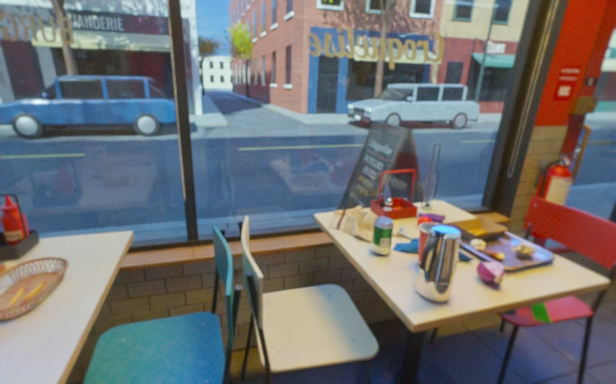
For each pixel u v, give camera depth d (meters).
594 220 1.266
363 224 1.253
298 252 1.489
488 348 1.627
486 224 1.260
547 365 1.540
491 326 1.781
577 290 0.919
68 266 0.896
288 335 1.091
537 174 1.753
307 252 1.503
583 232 1.308
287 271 1.506
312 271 1.545
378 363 1.503
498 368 1.514
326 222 1.315
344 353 1.022
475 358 1.566
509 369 1.511
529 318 1.197
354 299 1.676
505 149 1.759
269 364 0.954
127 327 1.110
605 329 1.783
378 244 1.052
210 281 1.410
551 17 1.532
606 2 1.524
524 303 0.865
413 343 1.287
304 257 1.507
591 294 2.081
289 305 1.240
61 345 0.681
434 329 1.622
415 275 0.959
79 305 0.801
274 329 1.117
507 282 0.934
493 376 1.472
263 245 1.450
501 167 1.792
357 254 1.072
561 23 1.493
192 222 1.398
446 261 0.800
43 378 0.607
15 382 0.599
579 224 1.321
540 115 1.632
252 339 1.577
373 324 1.774
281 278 1.508
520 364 1.540
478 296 0.868
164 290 1.365
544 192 1.684
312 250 1.507
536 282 0.937
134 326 1.115
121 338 1.063
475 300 0.851
